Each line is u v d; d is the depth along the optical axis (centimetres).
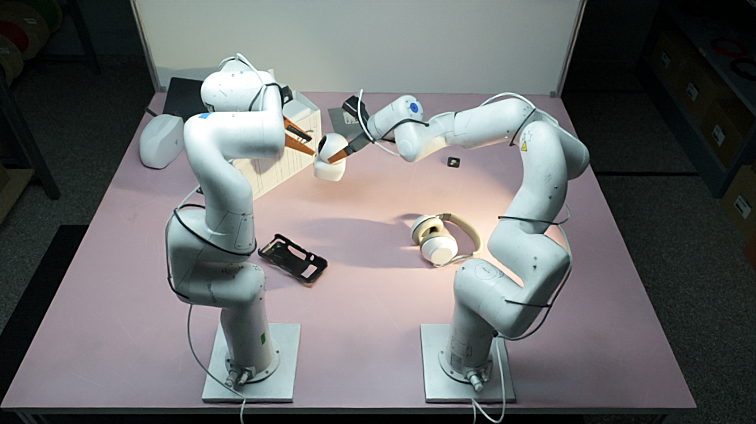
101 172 309.6
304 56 206.6
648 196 304.7
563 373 132.5
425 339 136.5
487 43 203.8
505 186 179.7
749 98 279.8
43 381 128.4
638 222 290.2
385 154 190.2
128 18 367.2
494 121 116.3
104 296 145.7
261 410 125.9
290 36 201.2
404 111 132.1
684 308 251.6
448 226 166.4
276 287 148.9
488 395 126.3
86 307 143.1
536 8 195.1
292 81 213.6
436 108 210.5
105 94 364.6
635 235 283.5
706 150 311.9
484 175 183.4
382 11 195.2
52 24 339.9
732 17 344.1
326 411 126.5
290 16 196.1
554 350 136.9
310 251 158.3
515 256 106.0
